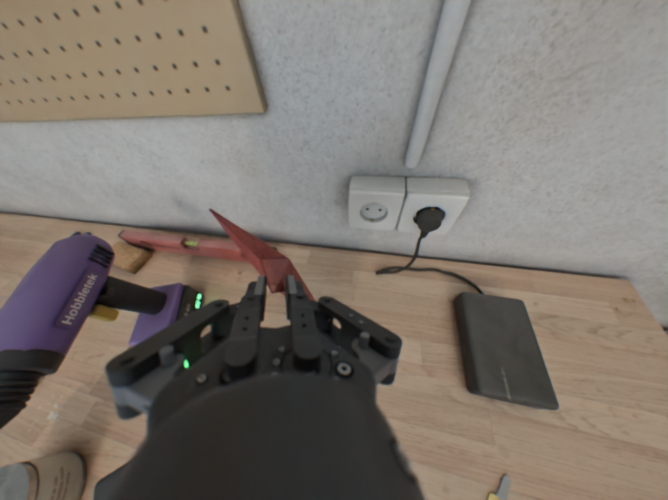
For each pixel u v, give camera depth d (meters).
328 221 0.443
